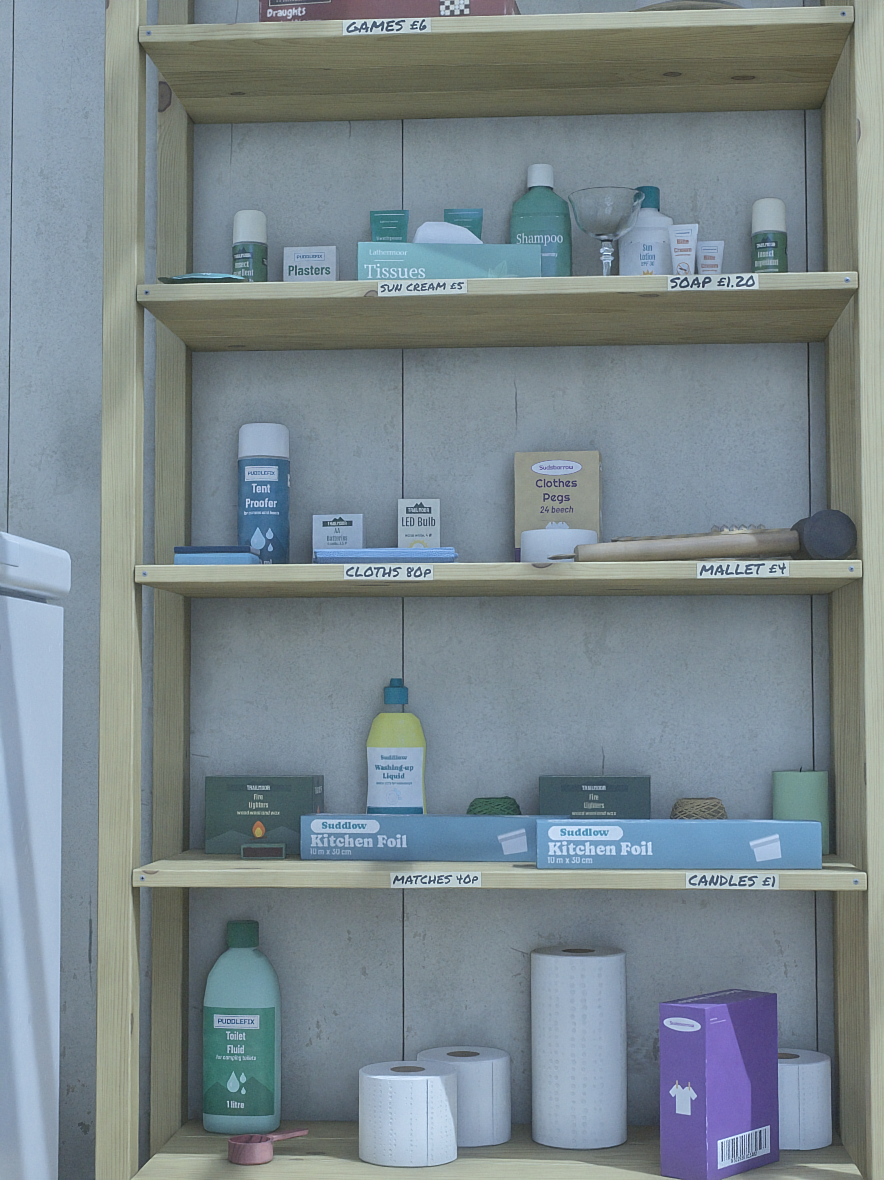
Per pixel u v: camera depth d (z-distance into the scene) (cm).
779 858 221.3
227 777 246.1
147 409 260.0
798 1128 234.8
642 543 228.4
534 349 256.6
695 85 245.7
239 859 237.1
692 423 254.5
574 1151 234.6
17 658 201.1
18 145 263.5
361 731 255.3
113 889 223.5
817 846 221.3
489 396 256.7
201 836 256.0
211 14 262.6
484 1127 237.1
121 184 228.5
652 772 252.2
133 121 228.8
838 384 248.7
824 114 251.9
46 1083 210.7
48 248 262.4
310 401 258.4
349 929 253.9
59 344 261.5
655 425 254.8
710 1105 219.3
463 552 255.7
